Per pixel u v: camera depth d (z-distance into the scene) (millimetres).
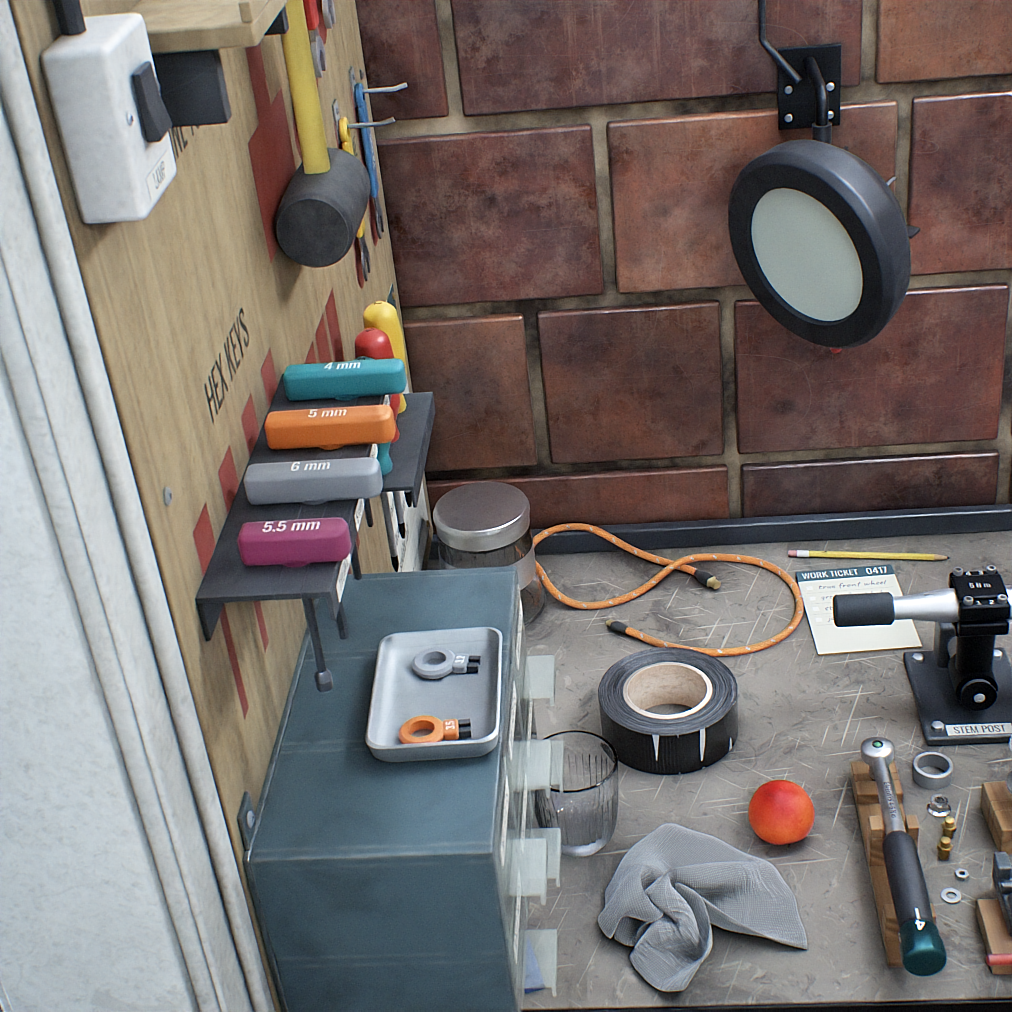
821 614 1613
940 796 1357
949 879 1288
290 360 1097
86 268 705
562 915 1295
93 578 708
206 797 836
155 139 700
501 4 1455
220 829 852
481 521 1587
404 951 939
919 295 1593
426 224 1577
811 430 1683
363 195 1095
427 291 1617
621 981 1229
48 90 670
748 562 1706
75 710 738
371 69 1495
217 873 866
